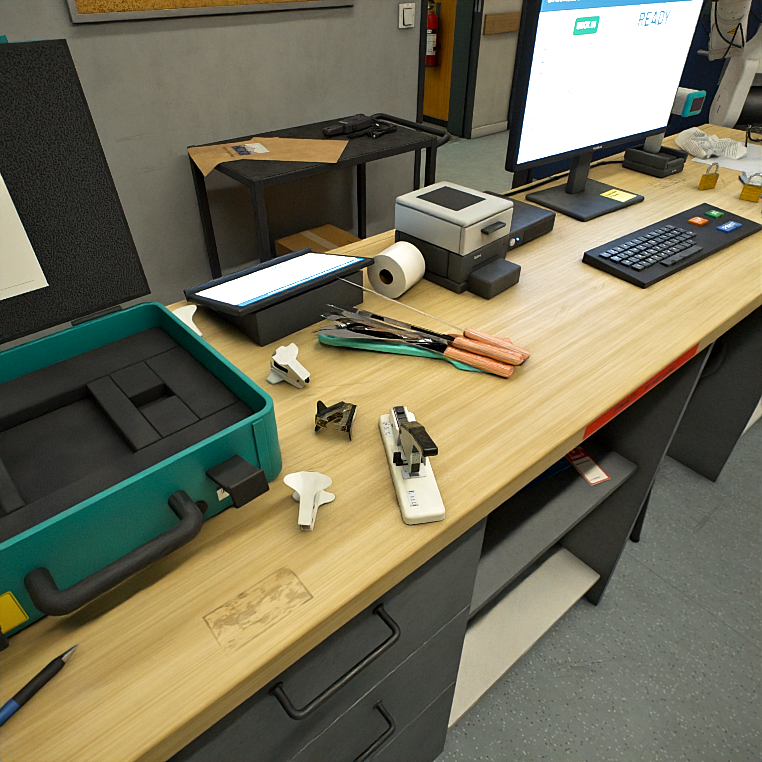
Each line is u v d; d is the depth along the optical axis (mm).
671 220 1170
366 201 2700
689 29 1220
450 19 4890
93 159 644
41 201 623
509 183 4146
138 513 508
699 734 1260
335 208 2600
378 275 932
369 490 614
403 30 2388
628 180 1425
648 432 1161
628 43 1128
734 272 1028
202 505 553
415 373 781
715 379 1710
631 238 1098
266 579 528
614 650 1409
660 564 1605
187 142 2031
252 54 2033
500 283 942
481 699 1316
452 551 670
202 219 2132
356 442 673
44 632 486
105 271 690
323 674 600
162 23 1806
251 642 480
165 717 433
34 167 609
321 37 2170
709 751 1234
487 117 5104
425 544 563
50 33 1636
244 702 518
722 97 2056
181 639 482
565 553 1494
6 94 575
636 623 1465
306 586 522
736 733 1262
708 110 2570
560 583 1423
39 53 582
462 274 933
